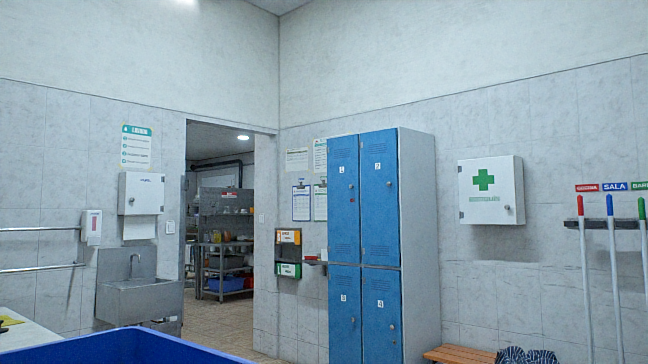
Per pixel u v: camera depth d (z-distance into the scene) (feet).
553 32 8.283
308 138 12.565
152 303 8.904
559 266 7.953
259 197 13.897
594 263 7.590
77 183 9.116
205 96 11.574
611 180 7.500
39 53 8.776
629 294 7.232
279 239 12.749
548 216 8.129
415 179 9.059
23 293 8.295
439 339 9.323
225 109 12.022
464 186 8.737
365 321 8.893
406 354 8.340
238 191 24.286
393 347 8.408
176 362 2.293
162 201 10.061
